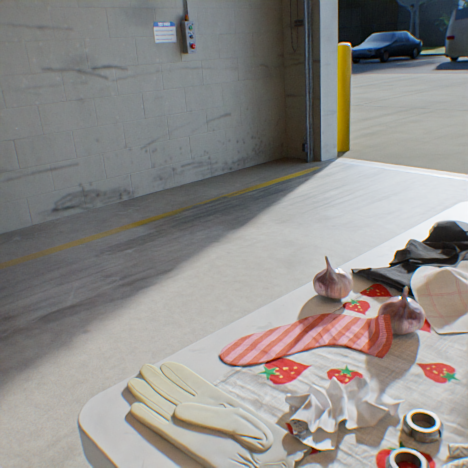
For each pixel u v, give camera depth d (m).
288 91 4.878
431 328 0.632
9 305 2.352
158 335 2.024
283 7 4.633
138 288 2.442
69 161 3.561
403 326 0.601
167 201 3.840
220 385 0.550
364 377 0.528
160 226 3.296
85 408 0.529
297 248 2.803
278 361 0.584
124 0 3.580
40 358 1.918
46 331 2.106
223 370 0.577
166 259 2.764
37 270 2.725
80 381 1.767
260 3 4.452
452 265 0.777
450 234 0.861
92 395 1.690
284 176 4.360
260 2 4.450
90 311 2.249
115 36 3.593
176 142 4.158
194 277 2.523
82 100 3.529
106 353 1.924
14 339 2.061
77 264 2.771
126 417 0.512
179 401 0.520
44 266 2.772
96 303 2.319
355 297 0.720
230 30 4.289
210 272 2.568
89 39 3.469
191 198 3.880
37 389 1.738
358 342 0.607
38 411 1.629
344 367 0.567
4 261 2.876
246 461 0.440
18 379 1.799
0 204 3.302
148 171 4.031
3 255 2.967
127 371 1.806
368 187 3.880
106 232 3.247
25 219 3.436
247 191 3.975
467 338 0.606
